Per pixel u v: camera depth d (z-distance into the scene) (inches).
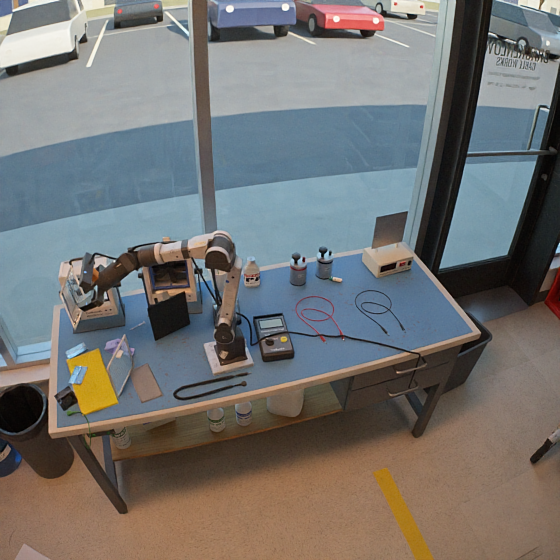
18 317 104.80
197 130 61.09
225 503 72.05
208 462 78.21
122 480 74.01
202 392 54.12
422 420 78.21
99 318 62.98
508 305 111.55
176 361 57.72
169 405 52.42
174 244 47.92
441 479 75.30
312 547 66.09
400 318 64.57
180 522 68.73
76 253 125.92
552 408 86.09
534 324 106.32
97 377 54.92
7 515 65.03
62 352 57.86
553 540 62.95
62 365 56.12
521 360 97.13
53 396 52.23
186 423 76.14
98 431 50.52
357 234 135.03
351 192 154.88
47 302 109.51
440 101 69.85
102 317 63.16
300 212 143.76
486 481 74.22
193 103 60.87
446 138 76.04
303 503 72.45
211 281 67.72
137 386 54.22
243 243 130.27
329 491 74.25
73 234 133.56
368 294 68.43
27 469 73.16
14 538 61.83
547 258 101.57
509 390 90.57
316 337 61.56
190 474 76.09
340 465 78.31
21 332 100.87
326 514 70.81
